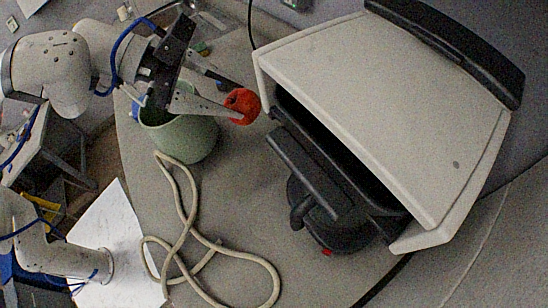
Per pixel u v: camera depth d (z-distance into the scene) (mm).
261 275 361
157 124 449
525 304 68
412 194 103
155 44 834
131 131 559
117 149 1663
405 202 107
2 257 500
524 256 108
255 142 509
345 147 227
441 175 107
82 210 1356
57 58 130
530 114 189
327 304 326
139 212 430
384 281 420
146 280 449
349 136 125
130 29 206
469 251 221
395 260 355
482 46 155
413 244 120
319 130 240
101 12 1085
